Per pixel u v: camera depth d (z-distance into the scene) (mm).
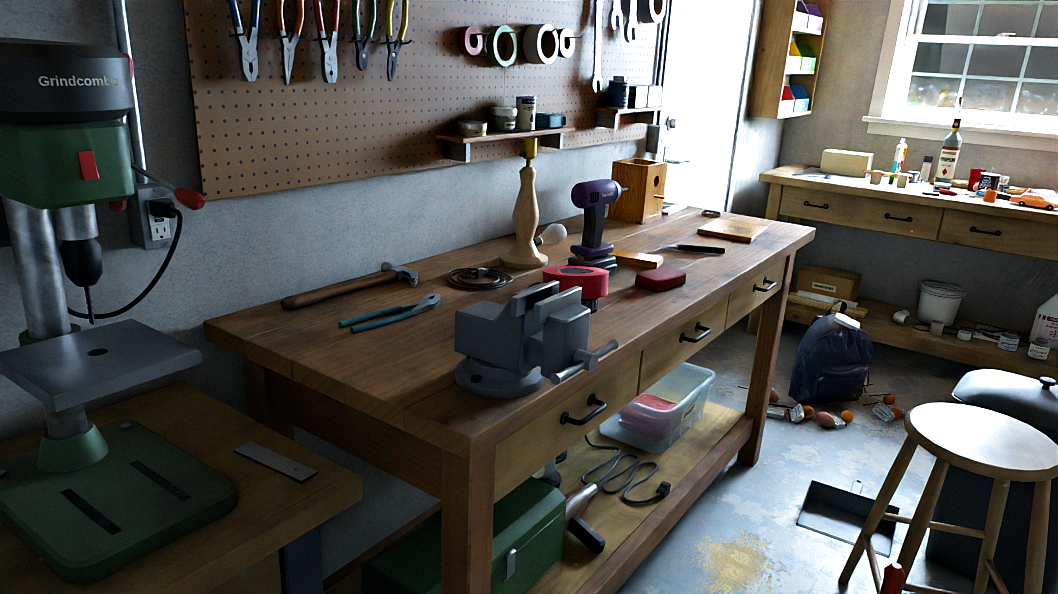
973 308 3758
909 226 3344
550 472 2105
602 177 2510
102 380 820
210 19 1224
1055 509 1913
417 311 1442
